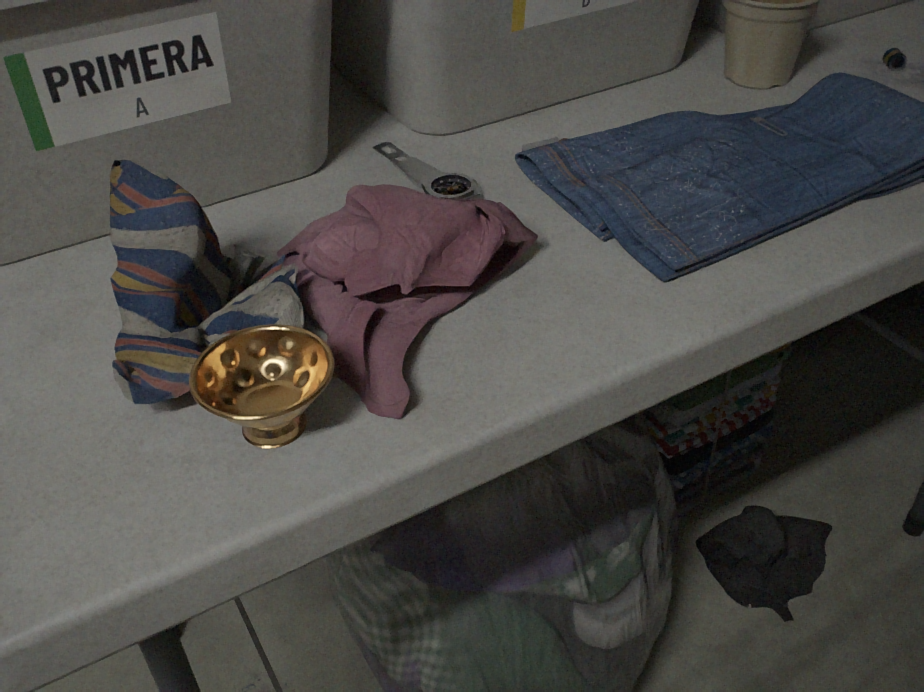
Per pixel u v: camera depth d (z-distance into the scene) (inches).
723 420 52.37
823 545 53.22
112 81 24.59
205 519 18.98
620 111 33.04
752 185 27.14
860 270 25.19
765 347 24.66
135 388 20.67
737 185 27.13
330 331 22.70
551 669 37.92
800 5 31.55
